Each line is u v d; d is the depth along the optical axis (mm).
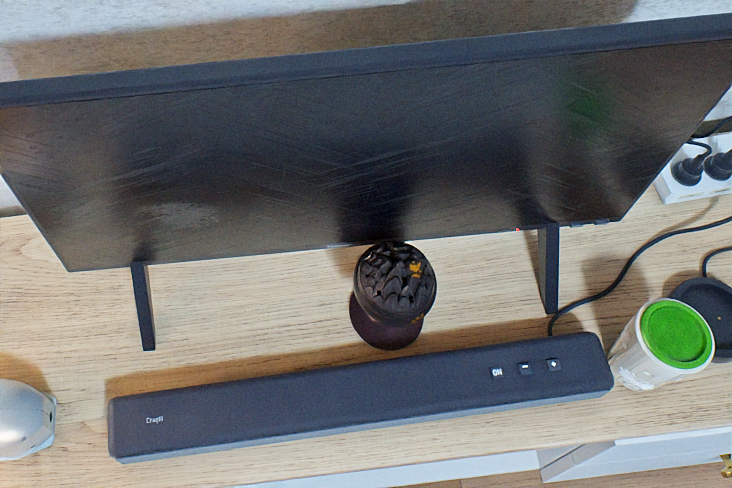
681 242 1102
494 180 897
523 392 952
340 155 820
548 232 1022
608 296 1065
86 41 915
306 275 1108
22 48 914
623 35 692
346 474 1294
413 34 969
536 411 989
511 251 1109
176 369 1045
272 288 1100
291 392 968
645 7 971
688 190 1108
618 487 1360
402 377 970
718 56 715
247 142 783
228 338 1064
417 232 1009
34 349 1072
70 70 959
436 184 895
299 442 985
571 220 1013
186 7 883
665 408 981
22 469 987
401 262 914
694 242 1100
